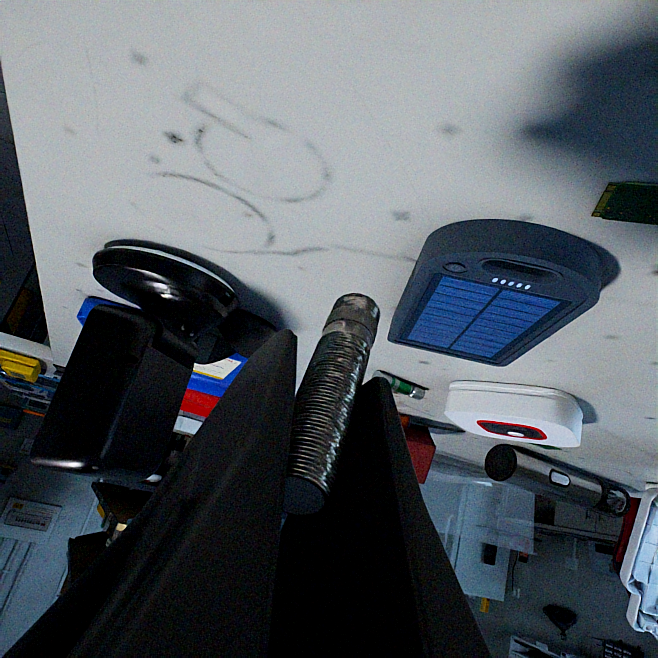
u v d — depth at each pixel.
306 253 0.277
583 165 0.169
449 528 4.148
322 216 0.237
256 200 0.237
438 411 0.576
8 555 3.659
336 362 0.106
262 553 0.065
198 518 0.063
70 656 0.066
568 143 0.162
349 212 0.229
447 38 0.137
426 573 0.082
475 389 0.427
